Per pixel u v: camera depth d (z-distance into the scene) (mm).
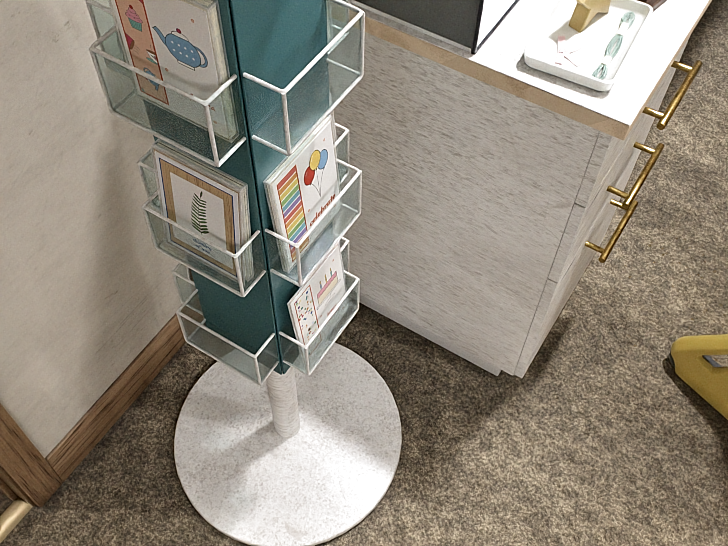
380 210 1447
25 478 1406
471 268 1422
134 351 1555
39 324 1266
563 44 1071
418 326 1690
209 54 692
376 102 1248
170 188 898
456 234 1376
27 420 1357
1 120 1016
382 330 1717
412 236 1451
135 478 1531
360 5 1120
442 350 1692
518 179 1198
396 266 1551
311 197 929
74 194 1197
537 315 1418
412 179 1334
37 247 1180
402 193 1376
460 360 1679
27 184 1105
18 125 1043
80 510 1497
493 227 1309
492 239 1332
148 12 697
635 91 1035
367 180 1405
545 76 1049
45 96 1061
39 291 1229
